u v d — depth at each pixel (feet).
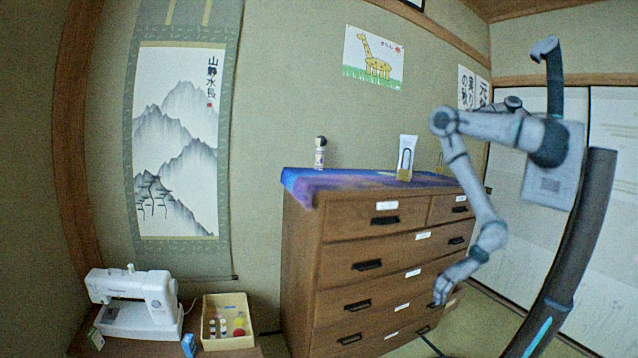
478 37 4.308
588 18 1.828
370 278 2.421
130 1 1.831
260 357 2.119
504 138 1.369
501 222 1.453
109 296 1.825
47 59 1.212
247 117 2.827
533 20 3.113
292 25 2.760
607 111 1.972
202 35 2.342
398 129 3.776
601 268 1.964
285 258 3.112
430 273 2.833
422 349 3.215
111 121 2.139
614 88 1.743
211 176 2.781
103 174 2.208
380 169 3.791
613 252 1.790
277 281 3.490
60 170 1.749
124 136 2.231
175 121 2.472
